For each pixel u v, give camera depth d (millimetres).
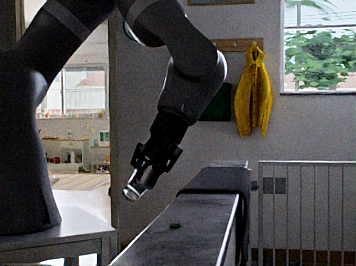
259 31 3307
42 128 9253
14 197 1165
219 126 3380
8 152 1164
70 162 8969
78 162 8911
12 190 1166
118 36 3462
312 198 3305
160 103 1062
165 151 1024
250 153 3356
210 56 1034
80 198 5893
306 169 3302
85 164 8913
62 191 6436
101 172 8290
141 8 1128
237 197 1339
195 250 820
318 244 3313
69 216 1346
